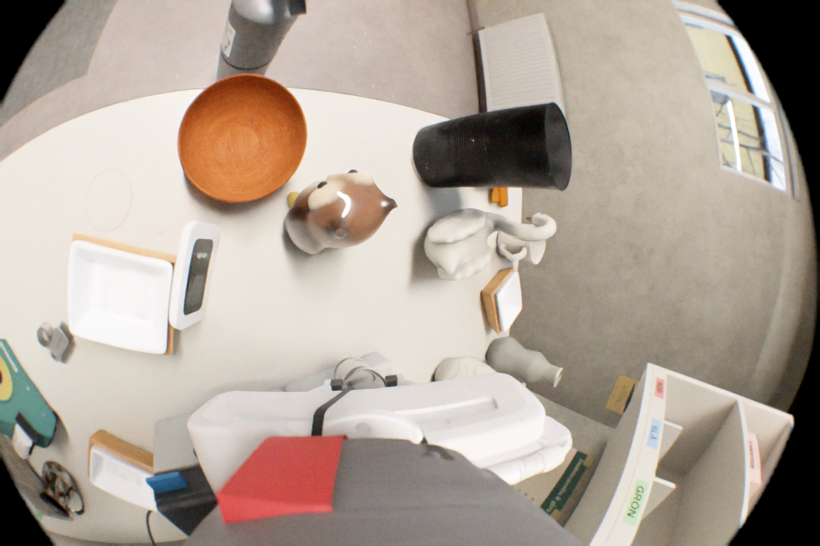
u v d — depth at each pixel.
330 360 0.351
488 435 0.100
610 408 1.298
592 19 0.756
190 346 0.232
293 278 0.296
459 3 1.355
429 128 0.331
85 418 0.134
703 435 0.197
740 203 0.424
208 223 0.204
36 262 0.087
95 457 0.113
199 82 0.698
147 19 0.369
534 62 1.180
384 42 1.139
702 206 0.676
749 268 0.424
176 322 0.179
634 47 0.645
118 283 0.155
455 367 0.459
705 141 0.531
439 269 0.372
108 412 0.161
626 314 1.203
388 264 0.376
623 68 0.789
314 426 0.098
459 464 0.051
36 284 0.089
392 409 0.133
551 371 0.497
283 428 0.097
